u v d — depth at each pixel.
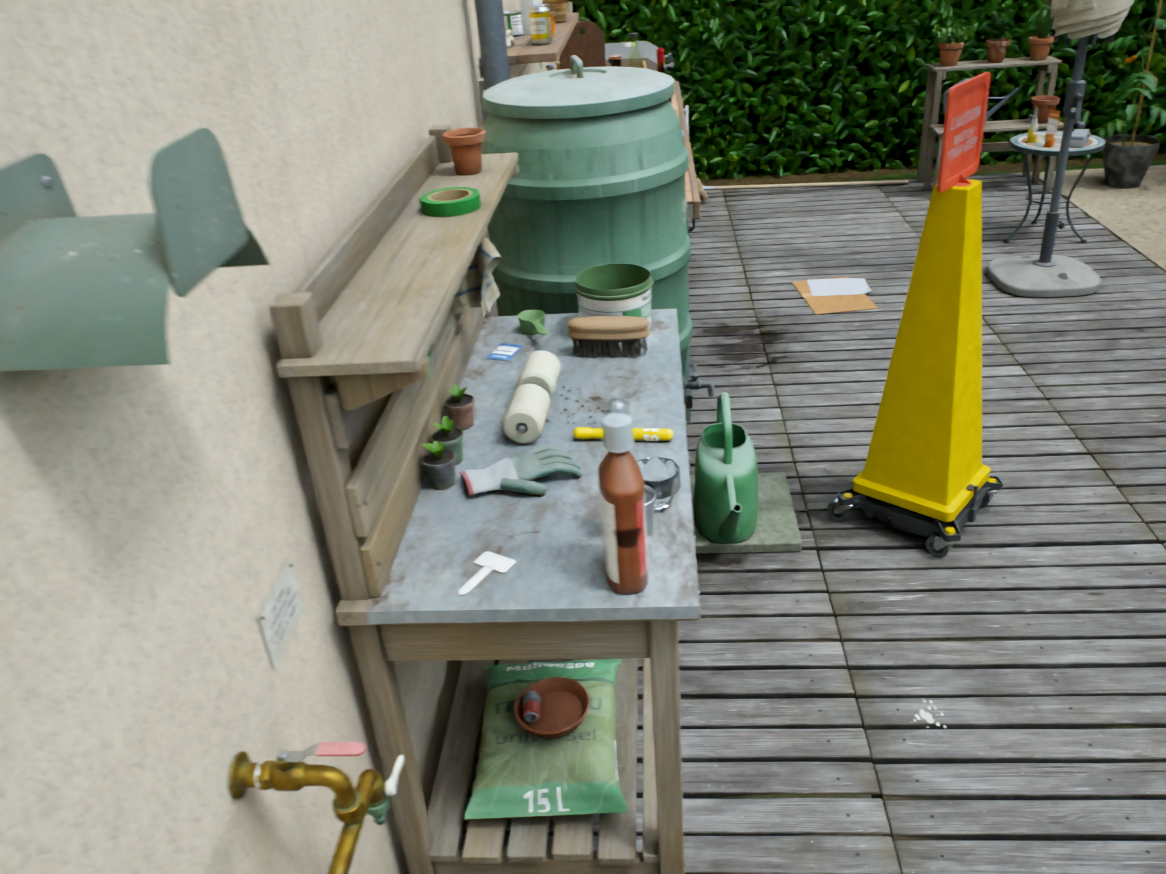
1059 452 3.228
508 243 2.437
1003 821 2.002
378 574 1.425
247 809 1.153
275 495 1.267
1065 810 2.015
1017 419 3.438
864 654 2.460
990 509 2.972
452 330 1.991
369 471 1.398
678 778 1.583
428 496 1.672
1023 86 6.243
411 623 1.418
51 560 0.801
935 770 2.128
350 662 1.542
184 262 0.724
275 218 1.297
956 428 2.676
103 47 0.902
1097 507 2.941
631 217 2.338
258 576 1.206
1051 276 4.403
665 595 1.391
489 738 1.854
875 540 2.876
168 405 0.999
